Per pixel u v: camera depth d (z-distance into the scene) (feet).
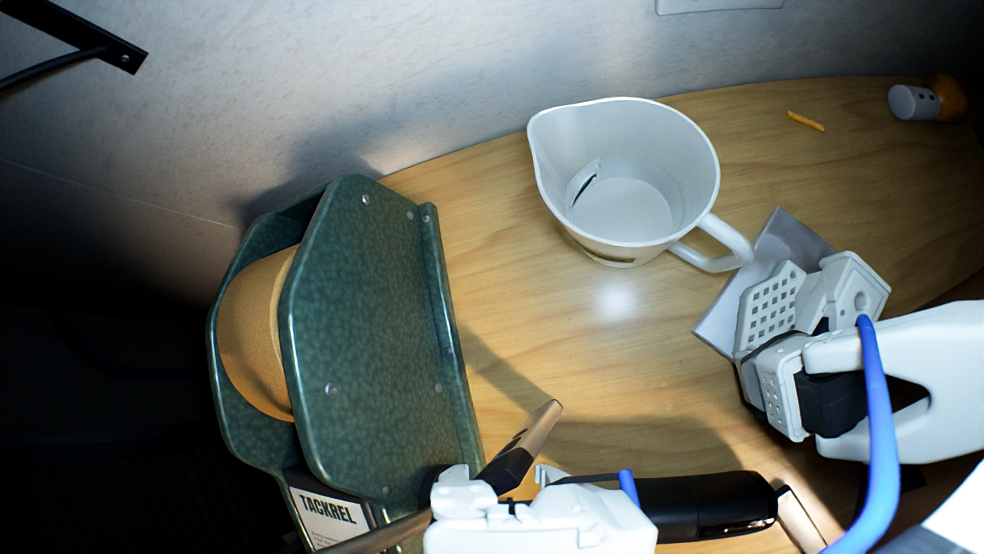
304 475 0.548
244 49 0.473
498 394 0.894
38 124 0.251
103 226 0.840
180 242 1.257
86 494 0.992
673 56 0.720
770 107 0.768
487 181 1.024
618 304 0.840
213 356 0.539
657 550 0.637
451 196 1.055
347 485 0.433
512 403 0.877
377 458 0.526
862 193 0.627
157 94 0.461
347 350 0.565
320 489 0.526
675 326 0.782
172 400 2.916
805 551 0.415
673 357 0.769
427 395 0.760
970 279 0.350
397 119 0.877
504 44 0.658
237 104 0.622
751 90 0.796
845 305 0.415
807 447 0.571
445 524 0.218
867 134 0.625
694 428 0.709
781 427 0.368
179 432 2.794
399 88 0.750
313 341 0.495
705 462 0.674
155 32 0.309
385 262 0.764
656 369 0.777
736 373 0.703
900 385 0.390
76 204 0.622
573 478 0.371
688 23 0.588
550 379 0.859
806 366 0.321
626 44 0.679
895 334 0.190
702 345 0.749
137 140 0.557
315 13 0.455
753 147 0.777
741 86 0.809
